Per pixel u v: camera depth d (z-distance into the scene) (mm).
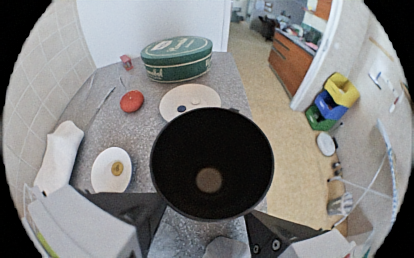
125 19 252
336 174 969
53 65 146
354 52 511
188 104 236
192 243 123
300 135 1296
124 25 272
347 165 926
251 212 82
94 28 230
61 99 235
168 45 270
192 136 134
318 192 918
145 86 284
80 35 213
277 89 1752
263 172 94
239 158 136
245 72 1960
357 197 620
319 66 883
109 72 353
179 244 121
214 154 156
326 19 576
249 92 1657
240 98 261
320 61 844
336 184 930
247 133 114
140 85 287
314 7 779
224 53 396
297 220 799
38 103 123
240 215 66
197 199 120
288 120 1413
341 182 931
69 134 148
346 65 716
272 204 909
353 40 398
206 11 274
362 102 663
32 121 105
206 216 74
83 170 161
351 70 719
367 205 404
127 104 214
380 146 401
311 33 1081
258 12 3734
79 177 153
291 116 1454
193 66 262
